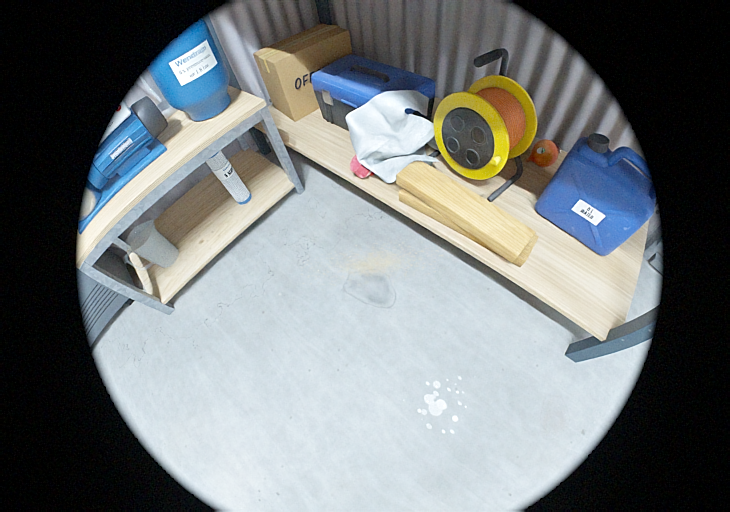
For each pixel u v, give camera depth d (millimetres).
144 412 694
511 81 566
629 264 592
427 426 633
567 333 698
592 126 694
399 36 920
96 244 539
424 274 833
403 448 614
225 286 883
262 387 715
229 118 680
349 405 675
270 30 925
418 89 724
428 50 888
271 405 690
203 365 758
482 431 612
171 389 728
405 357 720
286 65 824
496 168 625
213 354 772
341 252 902
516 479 546
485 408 637
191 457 629
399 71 785
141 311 868
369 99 734
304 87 924
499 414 626
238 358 760
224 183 870
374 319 779
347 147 893
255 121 726
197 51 529
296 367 734
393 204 755
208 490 583
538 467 550
